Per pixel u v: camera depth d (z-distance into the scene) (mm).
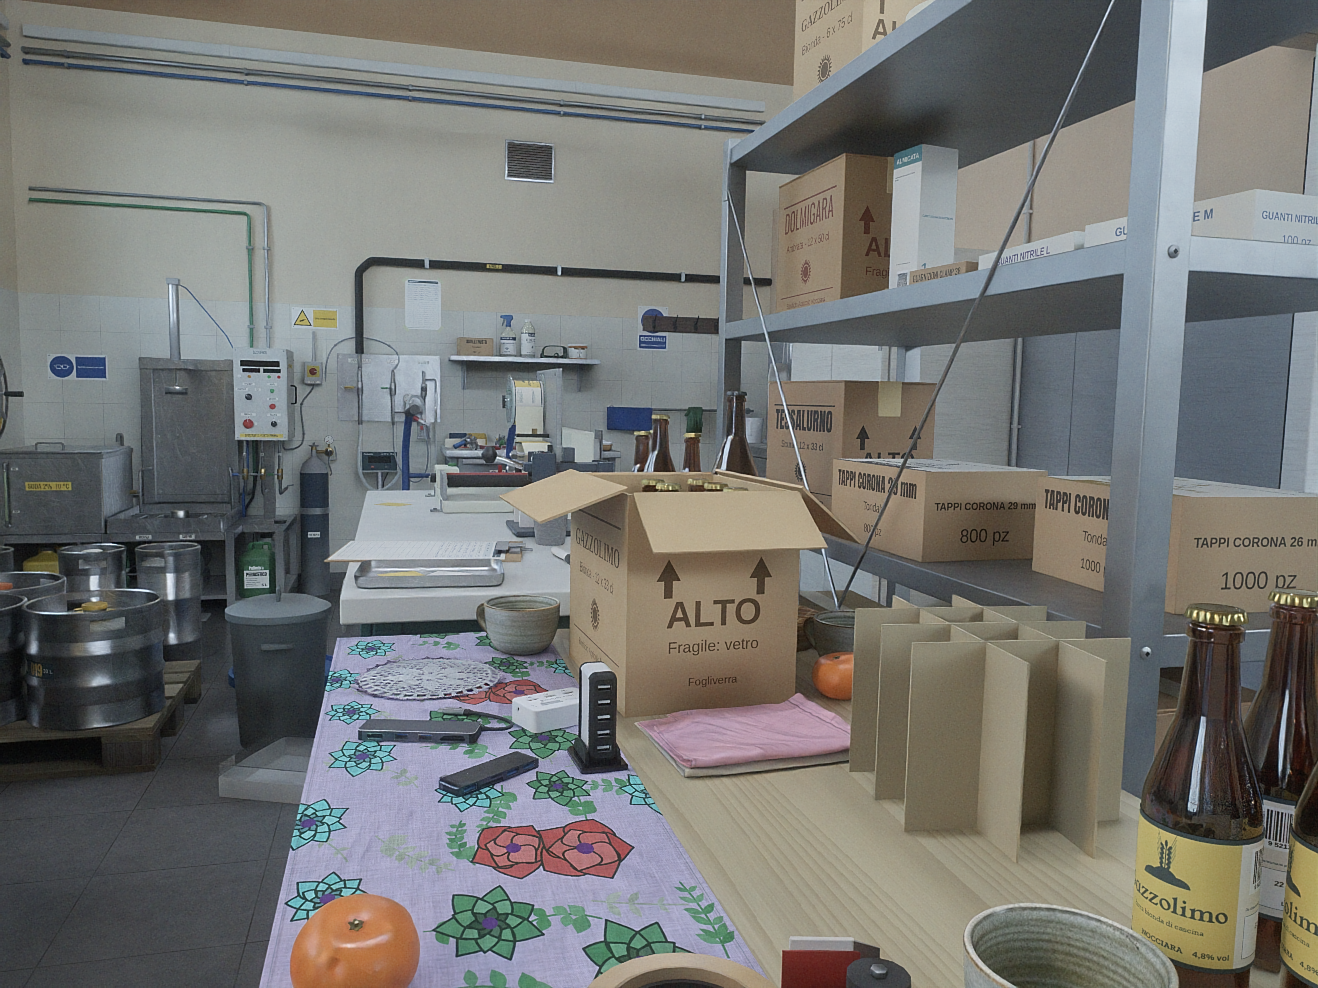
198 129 5563
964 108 1544
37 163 5374
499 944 606
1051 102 1505
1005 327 1538
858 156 1710
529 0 5963
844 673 1104
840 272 1722
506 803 816
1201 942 532
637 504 1008
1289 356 2596
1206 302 1124
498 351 6124
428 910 645
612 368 6324
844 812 814
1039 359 3834
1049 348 3775
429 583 1463
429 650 1300
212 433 5705
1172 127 854
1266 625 955
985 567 1264
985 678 776
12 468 4811
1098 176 3507
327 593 5845
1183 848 534
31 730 3008
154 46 5427
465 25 5881
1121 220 1138
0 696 3028
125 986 1968
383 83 5751
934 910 659
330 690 1117
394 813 793
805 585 4548
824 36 1778
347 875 689
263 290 5736
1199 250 876
